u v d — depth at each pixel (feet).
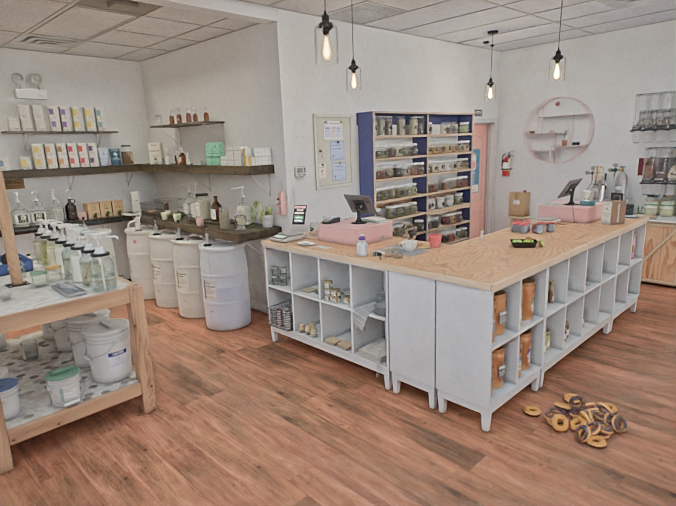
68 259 11.887
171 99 20.365
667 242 19.151
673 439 10.039
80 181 20.628
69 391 10.546
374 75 18.211
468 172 22.342
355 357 12.848
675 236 18.937
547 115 23.108
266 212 16.666
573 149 22.567
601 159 21.833
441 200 21.321
